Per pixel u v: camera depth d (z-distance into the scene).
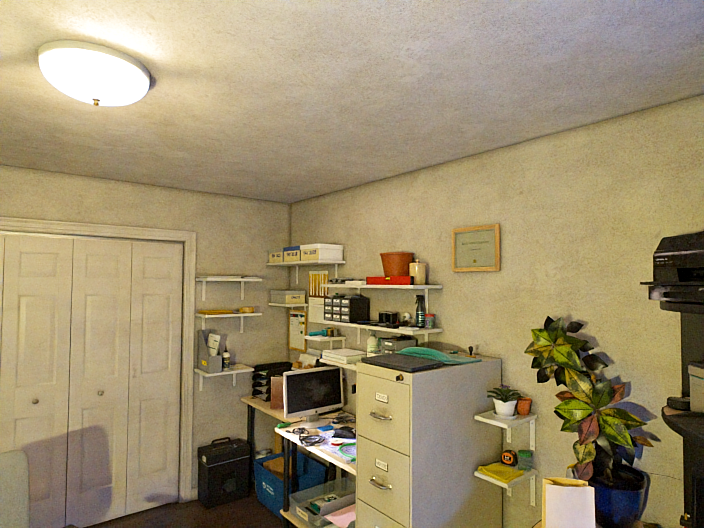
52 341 2.984
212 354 3.431
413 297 2.860
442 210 2.691
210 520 3.193
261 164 2.754
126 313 3.262
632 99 1.752
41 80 1.622
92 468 3.108
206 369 3.379
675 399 1.485
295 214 4.037
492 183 2.422
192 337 3.511
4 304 2.827
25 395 2.882
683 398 1.499
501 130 2.115
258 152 2.500
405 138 2.242
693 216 1.714
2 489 1.813
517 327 2.282
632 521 1.709
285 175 3.032
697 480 1.407
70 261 3.053
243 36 1.323
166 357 3.433
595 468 1.895
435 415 1.999
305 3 1.164
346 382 3.384
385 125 2.059
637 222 1.864
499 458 2.296
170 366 3.447
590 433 1.721
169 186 3.406
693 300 1.230
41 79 1.614
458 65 1.489
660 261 1.446
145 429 3.326
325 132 2.161
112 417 3.196
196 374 3.539
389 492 2.000
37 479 2.913
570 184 2.089
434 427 1.993
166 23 1.259
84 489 3.080
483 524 2.199
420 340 2.803
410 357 2.204
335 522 2.556
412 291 2.869
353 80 1.605
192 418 3.494
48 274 2.979
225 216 3.718
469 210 2.536
